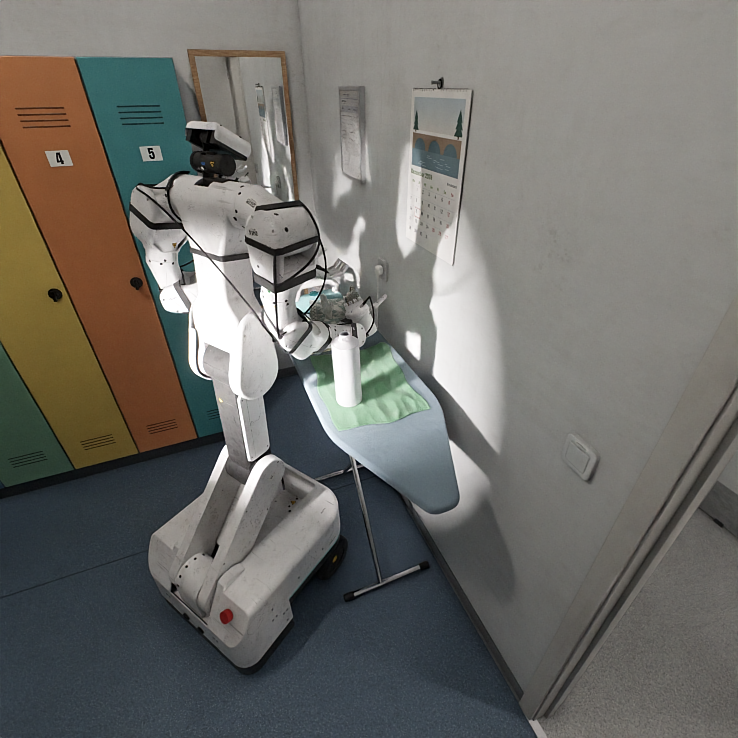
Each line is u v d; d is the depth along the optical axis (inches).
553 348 35.67
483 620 60.35
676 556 71.71
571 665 44.36
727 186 21.66
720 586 67.41
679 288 24.99
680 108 22.87
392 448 45.52
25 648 60.46
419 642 60.86
